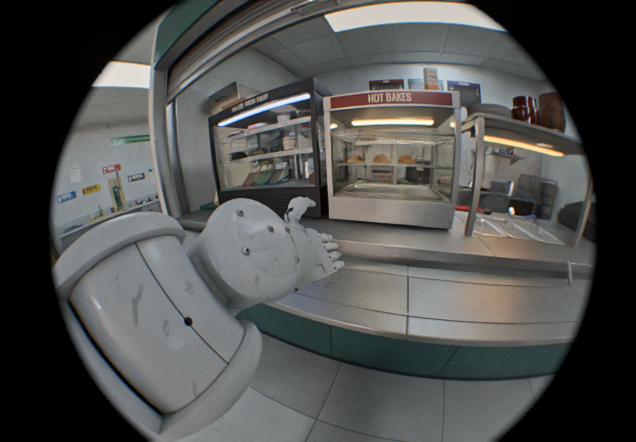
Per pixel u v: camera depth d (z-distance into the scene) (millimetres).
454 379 687
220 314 75
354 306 372
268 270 99
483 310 294
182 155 1054
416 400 649
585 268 227
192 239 804
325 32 1192
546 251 358
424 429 485
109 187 1866
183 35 455
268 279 96
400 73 1777
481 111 420
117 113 1457
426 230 618
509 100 1278
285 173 962
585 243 323
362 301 388
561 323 168
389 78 1865
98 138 1450
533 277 335
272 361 971
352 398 728
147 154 2471
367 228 669
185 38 479
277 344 1104
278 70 1800
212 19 420
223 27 488
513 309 265
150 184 2675
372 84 1984
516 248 415
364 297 400
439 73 1568
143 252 53
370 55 1625
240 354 64
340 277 482
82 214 1442
